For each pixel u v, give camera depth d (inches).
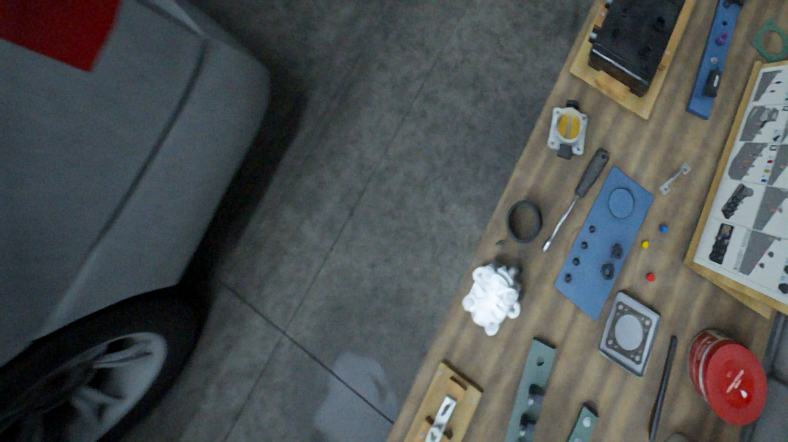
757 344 26.55
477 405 25.69
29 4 30.38
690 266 27.02
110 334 43.98
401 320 58.96
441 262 60.87
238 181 63.67
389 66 68.28
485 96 67.06
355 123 65.93
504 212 28.52
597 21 30.55
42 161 33.01
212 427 55.70
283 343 58.20
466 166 64.30
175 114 42.25
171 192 44.01
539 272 27.58
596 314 26.82
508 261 27.75
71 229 36.30
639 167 29.29
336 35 69.61
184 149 43.76
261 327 58.70
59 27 32.08
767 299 21.65
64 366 43.71
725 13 31.43
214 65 45.19
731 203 26.73
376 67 68.24
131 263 42.61
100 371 57.30
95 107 35.16
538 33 69.77
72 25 32.77
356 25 70.06
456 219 62.36
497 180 63.79
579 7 70.96
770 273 22.18
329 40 69.39
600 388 25.93
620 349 26.27
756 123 28.20
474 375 26.09
